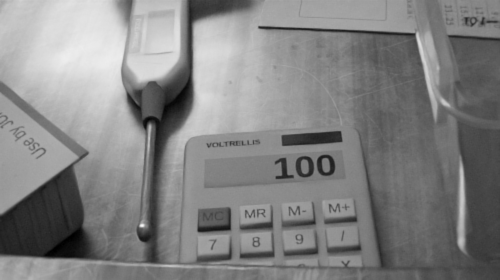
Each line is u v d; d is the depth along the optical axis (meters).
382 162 0.447
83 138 0.482
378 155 0.451
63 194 0.399
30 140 0.407
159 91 0.485
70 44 0.563
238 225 0.395
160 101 0.481
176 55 0.507
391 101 0.487
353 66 0.517
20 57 0.556
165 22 0.537
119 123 0.490
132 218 0.428
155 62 0.503
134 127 0.486
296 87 0.505
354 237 0.380
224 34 0.556
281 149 0.430
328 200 0.399
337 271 0.290
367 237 0.383
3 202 0.373
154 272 0.296
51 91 0.522
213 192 0.412
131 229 0.422
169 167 0.457
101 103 0.507
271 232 0.387
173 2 0.557
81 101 0.511
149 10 0.552
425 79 0.502
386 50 0.528
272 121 0.481
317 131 0.438
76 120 0.496
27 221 0.388
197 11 0.582
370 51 0.529
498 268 0.284
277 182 0.413
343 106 0.487
